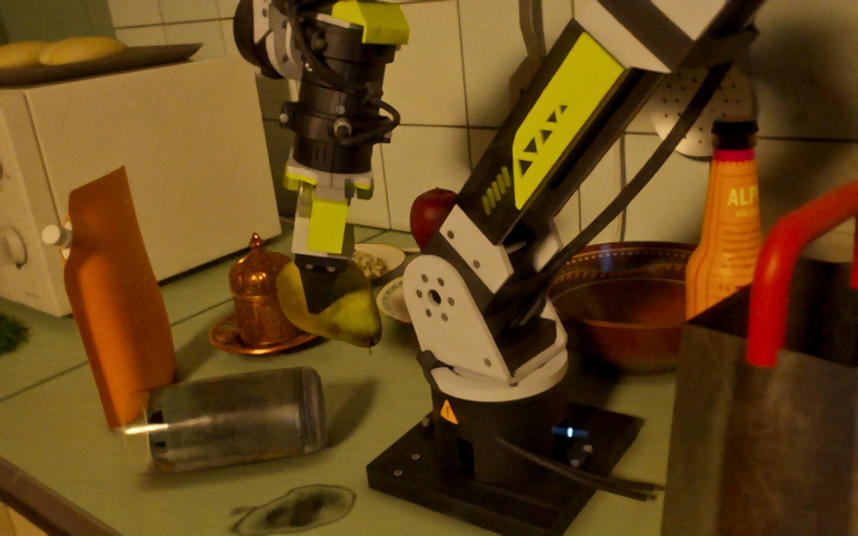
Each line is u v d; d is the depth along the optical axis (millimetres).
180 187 978
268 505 541
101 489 580
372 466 545
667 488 308
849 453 249
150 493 569
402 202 1093
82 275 623
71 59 938
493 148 436
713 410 283
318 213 483
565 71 388
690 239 844
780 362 259
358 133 530
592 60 376
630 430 561
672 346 595
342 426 630
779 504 272
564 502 487
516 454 506
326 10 542
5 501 662
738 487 283
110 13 1398
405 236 1091
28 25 1593
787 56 725
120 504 560
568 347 640
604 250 763
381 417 637
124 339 652
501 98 934
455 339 505
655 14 351
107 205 662
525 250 512
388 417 636
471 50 938
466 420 505
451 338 508
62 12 1497
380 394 674
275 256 767
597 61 375
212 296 942
